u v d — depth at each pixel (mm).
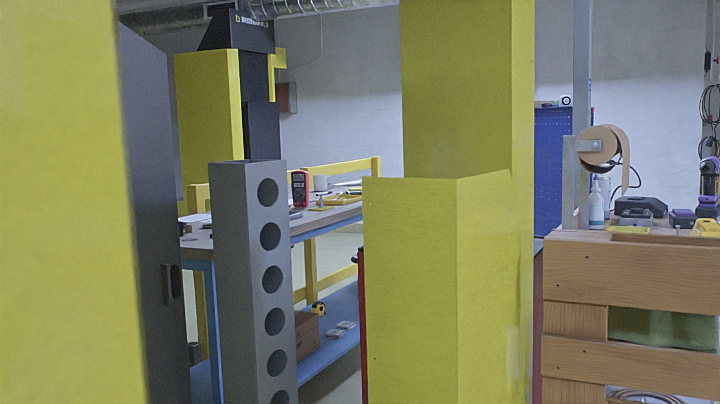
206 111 5670
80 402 474
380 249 1328
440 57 1709
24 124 426
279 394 1650
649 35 5514
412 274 1287
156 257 1673
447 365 1266
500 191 1373
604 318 1425
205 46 5574
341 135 7090
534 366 2091
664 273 1333
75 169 464
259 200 1601
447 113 1718
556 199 3716
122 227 505
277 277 1595
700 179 5419
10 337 422
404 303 1309
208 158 5735
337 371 3204
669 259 1324
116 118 496
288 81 7249
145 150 1627
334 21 6930
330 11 5378
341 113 7051
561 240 1424
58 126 450
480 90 1645
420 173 1800
